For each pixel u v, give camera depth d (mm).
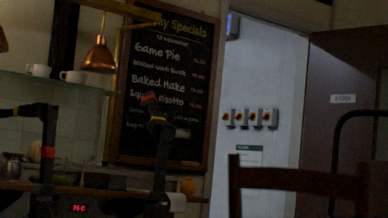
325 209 4668
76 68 3723
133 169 3957
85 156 3741
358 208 1409
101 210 3001
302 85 5017
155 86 4048
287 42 5430
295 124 5034
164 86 4091
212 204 5811
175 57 4148
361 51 4630
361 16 4935
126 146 3910
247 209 5504
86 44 3765
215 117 4349
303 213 4799
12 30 3487
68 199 2897
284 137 5319
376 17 4838
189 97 4215
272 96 5470
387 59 4474
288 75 5375
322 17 5063
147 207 2674
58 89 3640
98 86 3812
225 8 4416
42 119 2241
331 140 4710
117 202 3056
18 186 2480
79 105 3721
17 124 3487
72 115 3692
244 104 5691
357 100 4600
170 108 4118
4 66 3457
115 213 3048
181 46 4179
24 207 2768
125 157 3885
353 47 4682
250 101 5644
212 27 4343
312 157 4808
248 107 5652
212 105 4314
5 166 2537
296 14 4878
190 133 4216
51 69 3474
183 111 4183
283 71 5420
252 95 5636
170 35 4125
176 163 4122
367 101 4541
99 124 3801
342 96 4691
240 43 5826
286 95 5362
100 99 3807
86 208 2950
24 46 3528
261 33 5657
